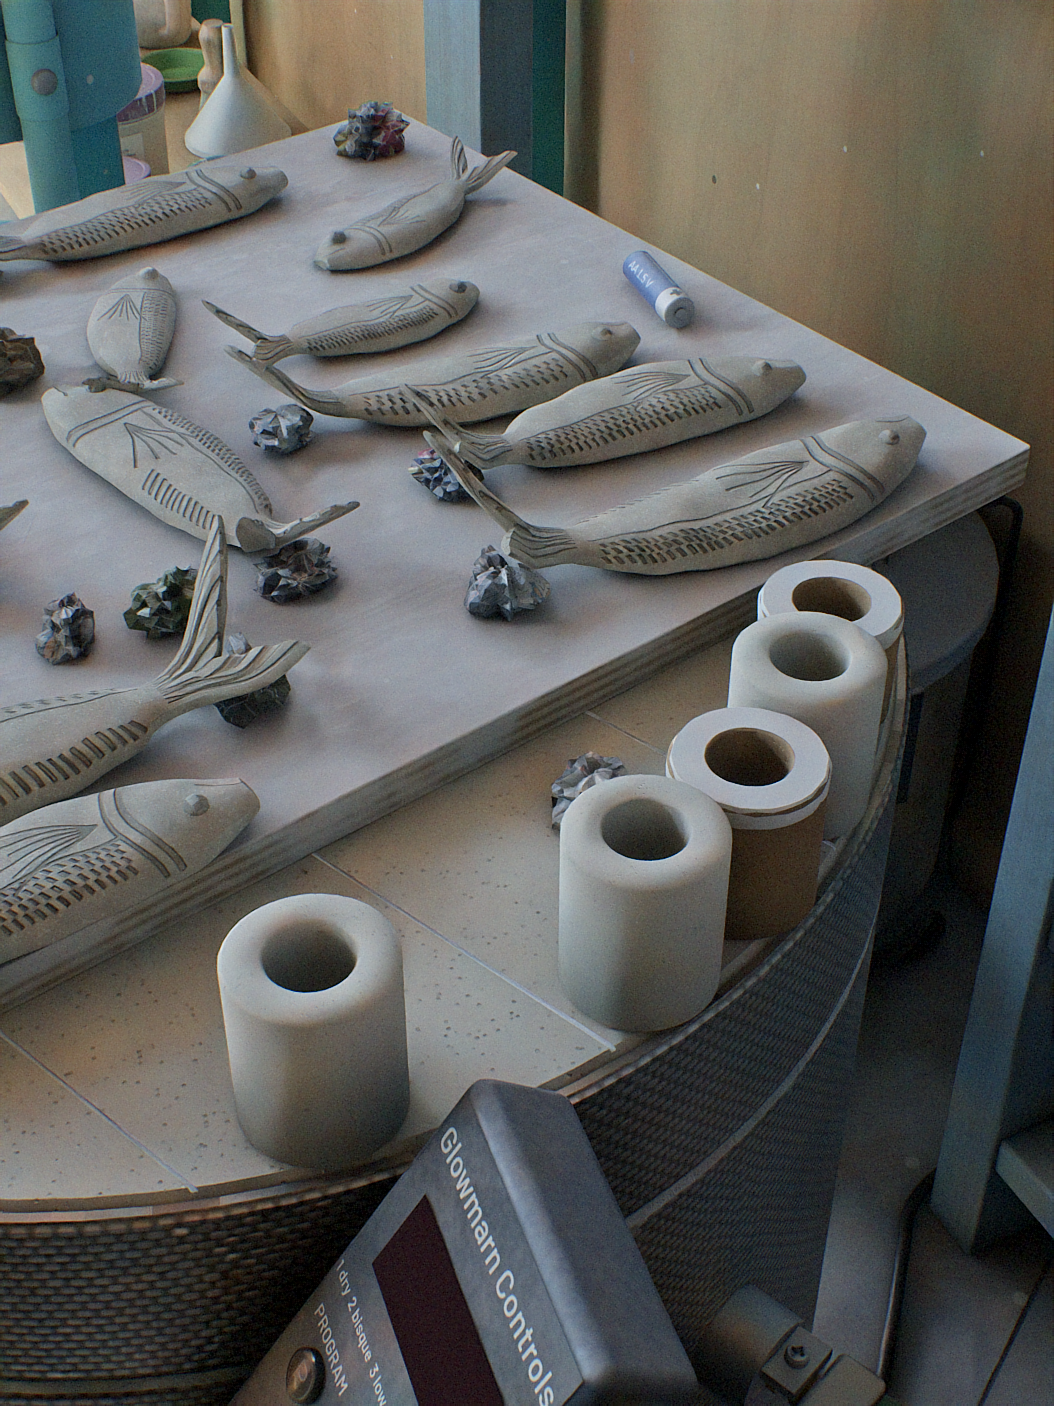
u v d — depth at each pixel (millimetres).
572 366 828
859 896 673
